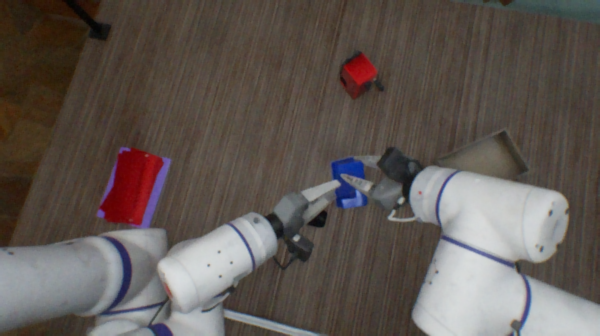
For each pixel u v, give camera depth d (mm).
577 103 1115
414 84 1155
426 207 580
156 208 1117
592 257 1024
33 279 564
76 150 1169
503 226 477
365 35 1199
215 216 1103
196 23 1241
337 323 1023
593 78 1128
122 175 1119
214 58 1211
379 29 1200
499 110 1123
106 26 1242
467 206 518
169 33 1238
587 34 1158
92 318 1061
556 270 1022
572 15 1411
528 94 1129
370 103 1150
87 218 1122
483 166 1088
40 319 597
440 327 496
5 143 2075
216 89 1187
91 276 667
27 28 2220
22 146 2066
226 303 1050
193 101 1183
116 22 1257
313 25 1216
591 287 1009
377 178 1100
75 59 2161
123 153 1132
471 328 486
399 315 1019
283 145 1137
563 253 1030
